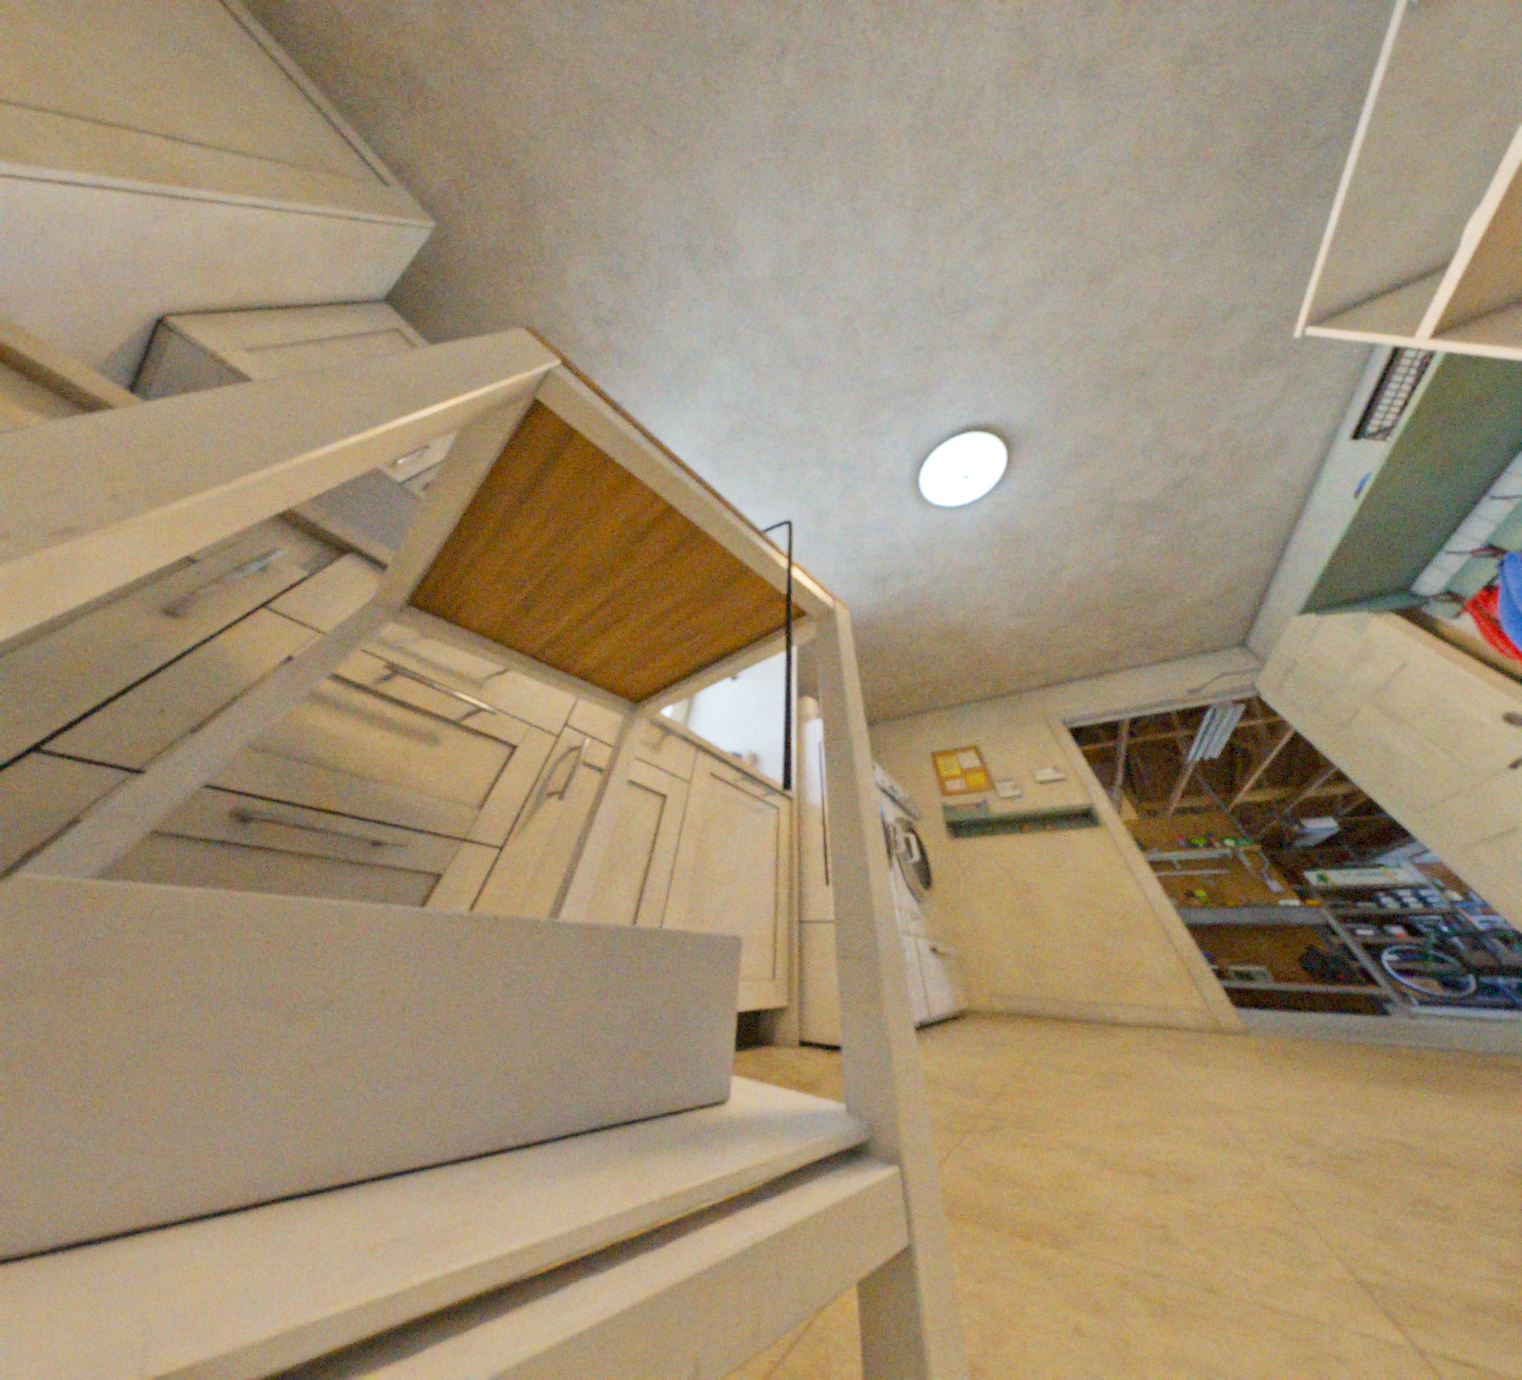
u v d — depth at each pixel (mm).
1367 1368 247
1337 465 1674
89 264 652
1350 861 6921
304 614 582
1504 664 1424
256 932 149
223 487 138
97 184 575
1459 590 1428
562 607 583
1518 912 1563
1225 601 2371
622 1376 108
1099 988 2000
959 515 1980
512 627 623
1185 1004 1843
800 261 1280
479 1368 95
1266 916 3513
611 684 745
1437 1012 3877
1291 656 2111
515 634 637
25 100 541
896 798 2346
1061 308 1349
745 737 1960
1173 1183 458
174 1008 131
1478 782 1512
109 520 116
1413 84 839
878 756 3458
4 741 374
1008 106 1037
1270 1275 322
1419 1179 493
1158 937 2014
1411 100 854
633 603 571
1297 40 950
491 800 699
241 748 414
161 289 764
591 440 367
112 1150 115
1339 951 3460
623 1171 156
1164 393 1536
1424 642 1499
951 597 2421
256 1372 84
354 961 162
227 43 804
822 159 1116
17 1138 108
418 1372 94
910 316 1379
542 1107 180
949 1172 461
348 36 989
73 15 616
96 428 123
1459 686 1438
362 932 167
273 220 791
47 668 404
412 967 172
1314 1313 286
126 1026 125
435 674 697
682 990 246
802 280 1316
